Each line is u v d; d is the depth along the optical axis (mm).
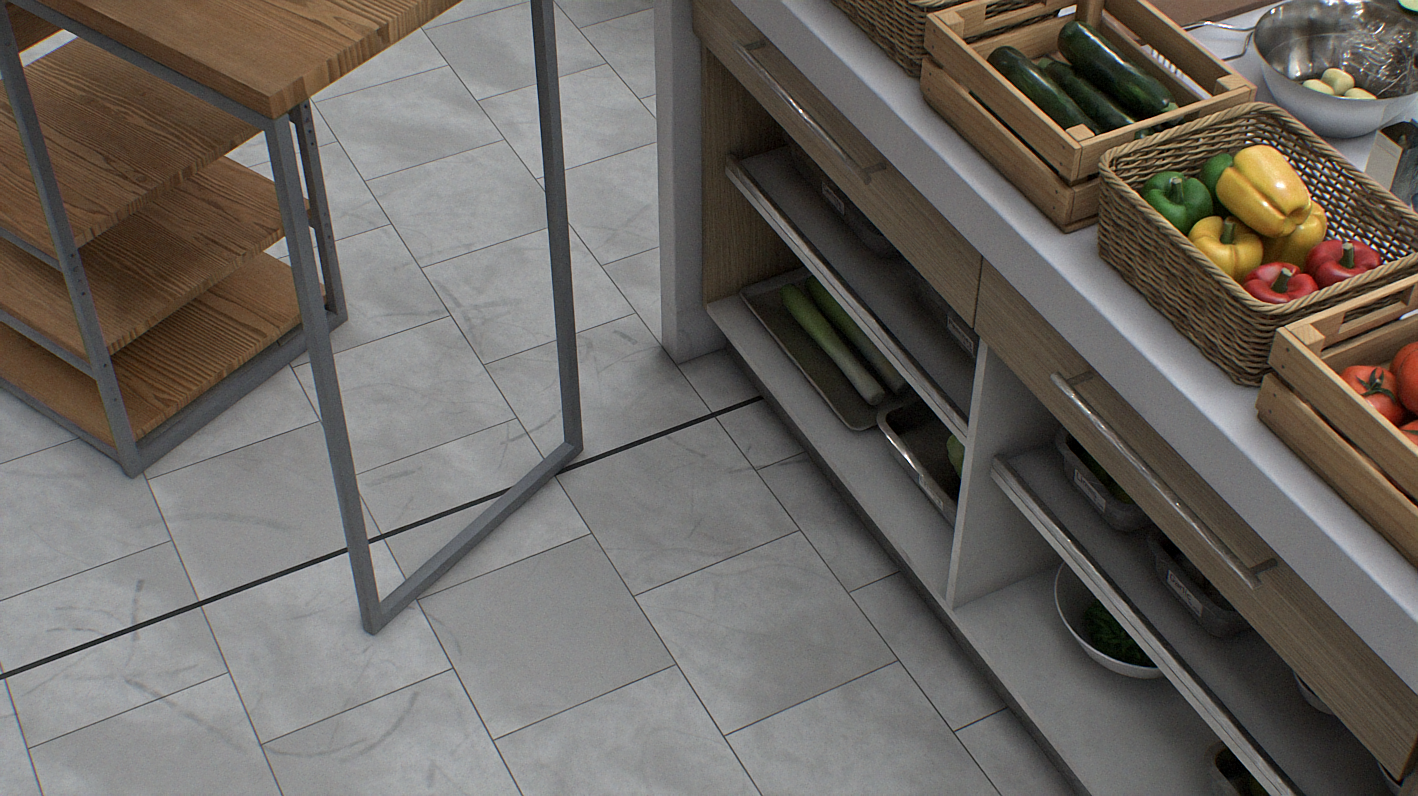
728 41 2753
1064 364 2200
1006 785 2696
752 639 2887
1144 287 2040
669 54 2891
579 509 3081
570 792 2685
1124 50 2314
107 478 3127
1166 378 1966
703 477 3134
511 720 2775
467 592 2952
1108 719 2611
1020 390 2490
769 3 2520
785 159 3068
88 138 3009
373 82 3958
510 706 2794
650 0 4192
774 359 3139
